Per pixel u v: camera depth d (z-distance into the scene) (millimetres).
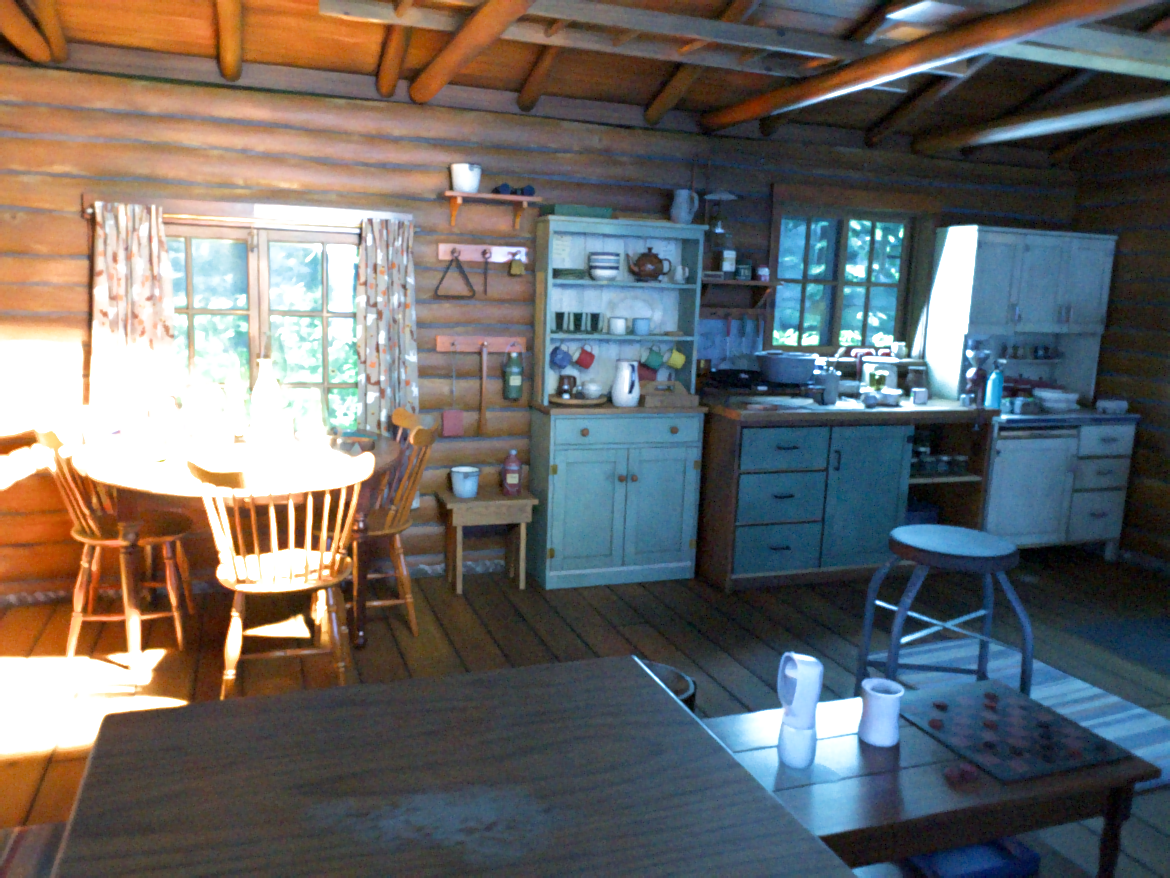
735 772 761
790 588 4512
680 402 4436
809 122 4857
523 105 4295
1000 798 1815
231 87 3948
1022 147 5362
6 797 2497
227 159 3883
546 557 4323
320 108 3969
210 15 3599
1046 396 4930
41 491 3856
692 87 4412
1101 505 5076
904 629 4019
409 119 4101
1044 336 5515
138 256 3747
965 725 2109
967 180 5142
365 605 3549
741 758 1931
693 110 4637
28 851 2258
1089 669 3658
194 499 3259
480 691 893
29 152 3640
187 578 3823
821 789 1823
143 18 3588
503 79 4218
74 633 3388
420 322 4275
